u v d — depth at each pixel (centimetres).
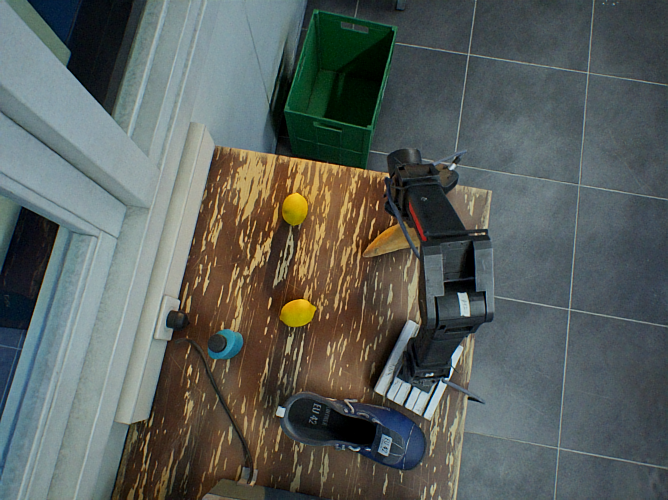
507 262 194.0
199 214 110.9
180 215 99.9
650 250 194.9
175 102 96.3
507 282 192.4
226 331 94.3
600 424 181.4
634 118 206.5
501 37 214.6
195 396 102.7
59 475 82.3
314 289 107.3
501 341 187.7
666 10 217.1
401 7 215.8
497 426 181.4
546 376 185.0
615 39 214.2
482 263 62.0
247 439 100.9
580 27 215.5
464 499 176.3
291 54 205.7
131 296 89.6
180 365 104.0
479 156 203.2
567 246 195.3
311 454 100.3
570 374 185.2
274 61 177.0
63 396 81.0
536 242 195.7
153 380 100.2
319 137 183.0
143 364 93.9
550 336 188.1
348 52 195.2
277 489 97.2
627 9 217.3
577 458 179.0
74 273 81.4
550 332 188.4
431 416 97.9
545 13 217.0
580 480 177.5
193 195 105.0
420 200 73.0
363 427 99.4
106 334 87.1
